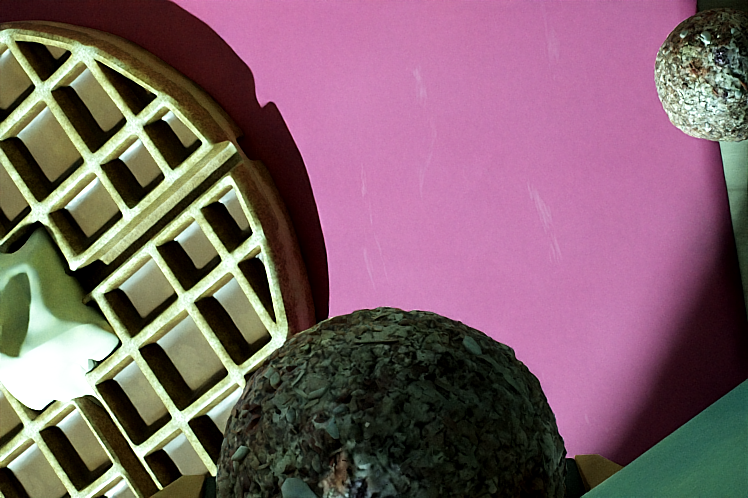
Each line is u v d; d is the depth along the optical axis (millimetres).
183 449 600
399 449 176
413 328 184
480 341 185
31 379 602
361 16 556
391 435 176
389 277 569
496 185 547
